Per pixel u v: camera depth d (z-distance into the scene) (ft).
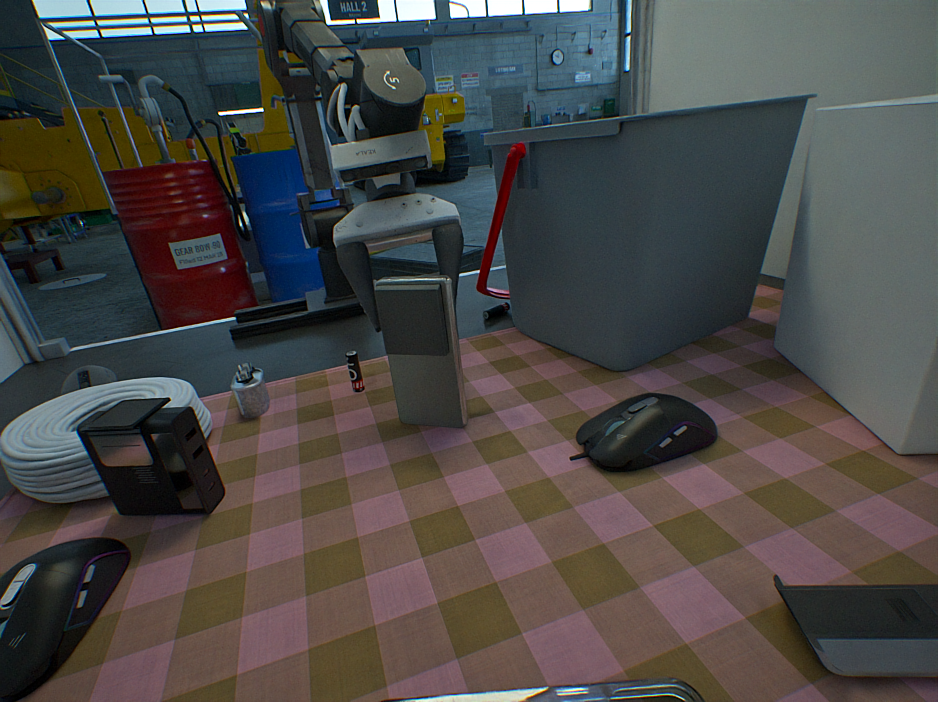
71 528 1.362
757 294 2.436
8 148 16.493
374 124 1.502
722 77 2.686
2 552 1.302
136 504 1.346
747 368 1.768
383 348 2.335
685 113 1.421
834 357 1.510
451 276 1.509
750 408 1.535
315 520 1.283
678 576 1.009
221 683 0.907
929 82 1.853
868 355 1.357
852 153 1.381
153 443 1.245
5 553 1.298
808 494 1.177
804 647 0.852
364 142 1.470
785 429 1.418
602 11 55.081
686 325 1.925
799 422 1.441
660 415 1.329
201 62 45.228
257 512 1.338
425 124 36.017
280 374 2.186
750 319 2.165
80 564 1.073
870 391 1.356
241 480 1.481
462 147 38.226
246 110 46.153
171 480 1.294
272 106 8.836
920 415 1.210
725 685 0.810
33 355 2.704
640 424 1.326
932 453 1.251
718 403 1.581
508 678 0.858
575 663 0.870
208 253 8.810
